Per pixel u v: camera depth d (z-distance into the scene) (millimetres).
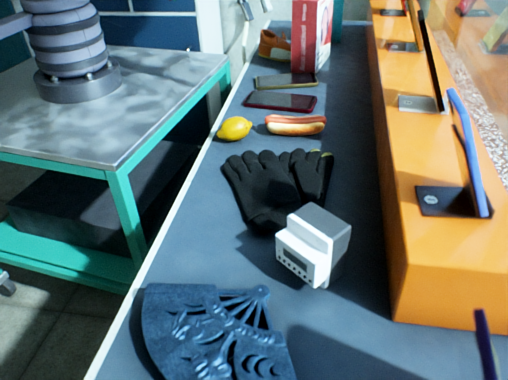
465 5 1422
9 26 856
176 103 966
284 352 465
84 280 1069
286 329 521
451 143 640
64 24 906
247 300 522
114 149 818
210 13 1592
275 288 573
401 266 485
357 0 1610
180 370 455
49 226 1124
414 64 888
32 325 1204
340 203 708
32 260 1126
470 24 3145
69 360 1112
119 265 1076
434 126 682
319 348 499
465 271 450
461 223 500
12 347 1151
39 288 1311
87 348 1138
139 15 1506
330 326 522
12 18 877
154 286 544
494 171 579
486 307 477
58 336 1172
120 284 1048
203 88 1082
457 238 481
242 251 630
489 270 444
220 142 882
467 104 1033
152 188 1162
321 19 1081
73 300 1268
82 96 983
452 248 469
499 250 464
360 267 596
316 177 738
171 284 545
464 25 3133
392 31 1063
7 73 1159
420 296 486
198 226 678
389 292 553
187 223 685
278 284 578
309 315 536
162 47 1563
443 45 1359
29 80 1113
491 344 325
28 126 908
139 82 1071
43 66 962
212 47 1651
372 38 1103
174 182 1219
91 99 996
